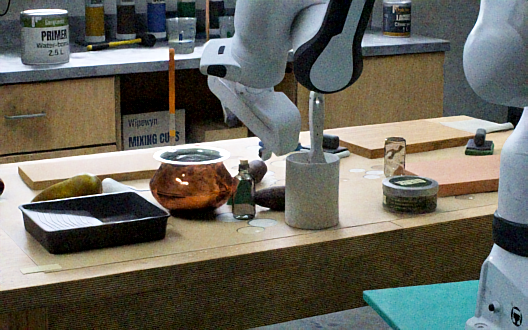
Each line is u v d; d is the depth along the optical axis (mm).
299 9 1625
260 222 1856
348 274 1864
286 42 1659
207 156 1951
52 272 1602
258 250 1711
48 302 1562
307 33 1584
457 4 4870
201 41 4042
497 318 1315
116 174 2114
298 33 1605
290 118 1699
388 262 1899
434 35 4846
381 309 1410
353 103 3977
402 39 4132
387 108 4051
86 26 3940
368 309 3918
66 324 1642
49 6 4017
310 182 1800
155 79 4250
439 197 2014
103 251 1698
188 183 1849
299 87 3859
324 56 1555
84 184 1901
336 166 1816
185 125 4006
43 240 1702
